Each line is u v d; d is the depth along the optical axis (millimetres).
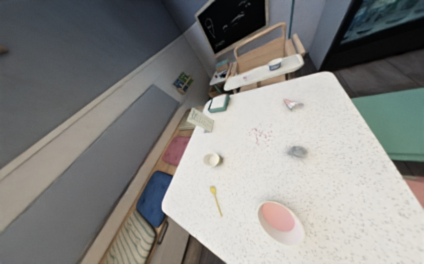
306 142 262
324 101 300
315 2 966
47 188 514
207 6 1101
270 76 454
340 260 153
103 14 735
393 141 351
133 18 900
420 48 822
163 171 877
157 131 994
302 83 377
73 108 613
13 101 469
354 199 177
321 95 315
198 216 285
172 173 809
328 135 248
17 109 476
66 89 593
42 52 533
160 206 636
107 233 697
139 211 702
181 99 1364
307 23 1105
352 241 157
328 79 335
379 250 143
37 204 486
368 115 422
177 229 702
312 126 277
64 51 590
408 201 153
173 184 397
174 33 1295
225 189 292
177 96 1306
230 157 344
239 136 376
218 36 1344
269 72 474
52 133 545
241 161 317
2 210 443
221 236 236
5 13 459
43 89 533
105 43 741
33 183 502
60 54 579
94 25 696
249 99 471
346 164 206
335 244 162
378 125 391
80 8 645
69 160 593
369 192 174
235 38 1332
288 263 173
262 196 242
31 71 507
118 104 792
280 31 1206
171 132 1170
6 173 448
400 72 794
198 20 1226
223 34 1313
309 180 219
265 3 1012
